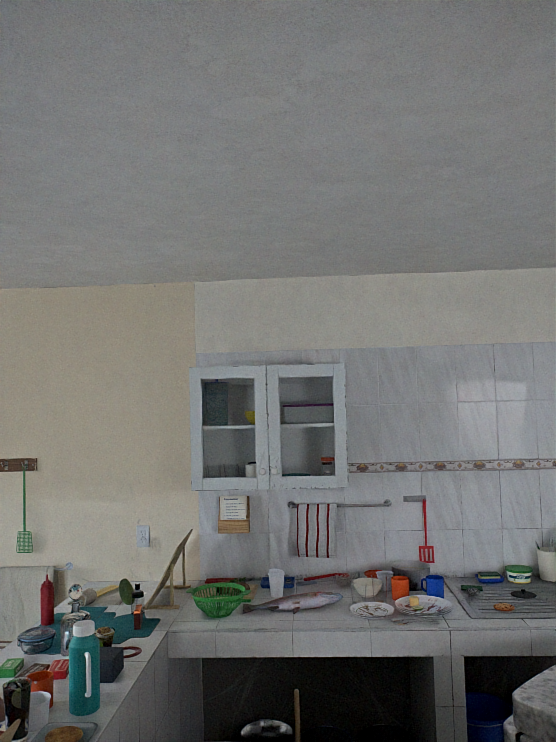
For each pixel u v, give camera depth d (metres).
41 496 3.398
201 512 3.343
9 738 1.285
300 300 3.374
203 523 3.339
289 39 1.163
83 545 3.370
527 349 3.291
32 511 3.396
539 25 1.141
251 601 2.944
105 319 3.430
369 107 1.442
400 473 3.294
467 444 3.282
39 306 3.456
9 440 3.425
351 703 3.245
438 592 2.878
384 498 3.292
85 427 3.404
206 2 1.050
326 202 2.122
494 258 3.053
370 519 3.290
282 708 3.264
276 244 2.666
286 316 3.374
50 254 2.730
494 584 3.091
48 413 3.420
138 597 2.782
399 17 1.105
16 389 3.438
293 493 3.320
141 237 2.497
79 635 1.917
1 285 3.378
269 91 1.355
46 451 3.409
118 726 1.937
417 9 1.084
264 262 3.001
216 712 3.282
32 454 3.413
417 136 1.609
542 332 3.291
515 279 3.314
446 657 2.526
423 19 1.113
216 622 2.673
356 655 2.545
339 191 2.014
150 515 3.358
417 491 3.284
